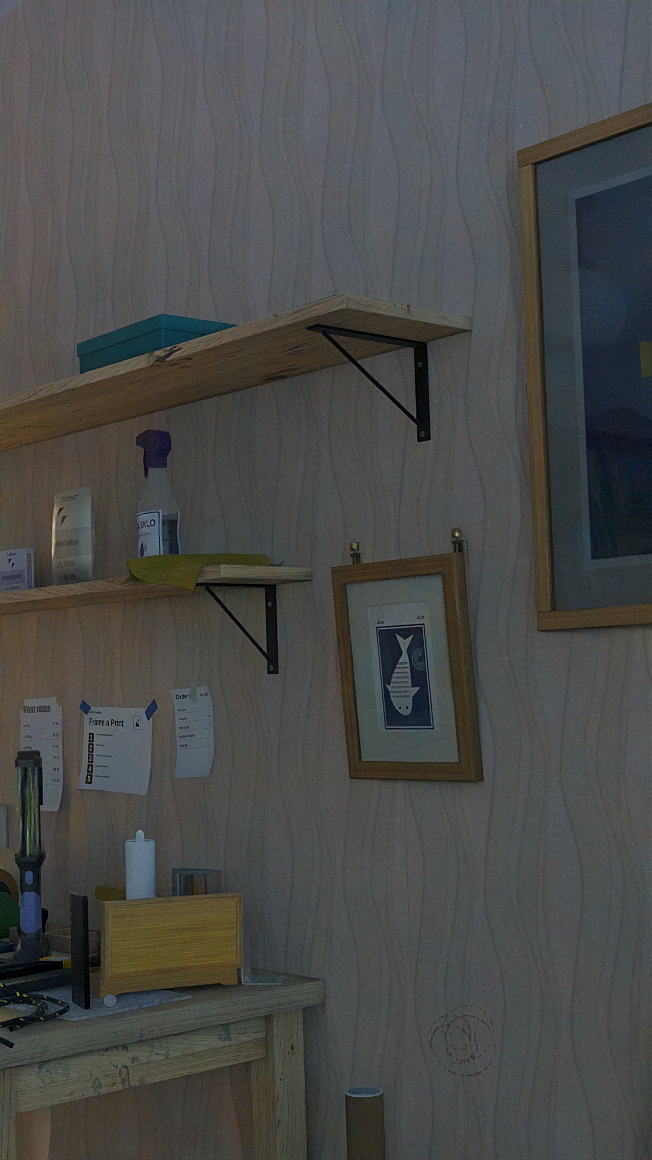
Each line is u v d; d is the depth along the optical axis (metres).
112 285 2.887
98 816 2.878
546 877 2.097
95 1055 2.179
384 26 2.369
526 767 2.127
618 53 2.042
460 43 2.252
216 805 2.622
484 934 2.175
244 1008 2.304
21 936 2.601
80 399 2.631
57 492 3.007
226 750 2.606
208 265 2.676
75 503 2.745
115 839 2.836
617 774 2.015
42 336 3.061
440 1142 2.227
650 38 2.005
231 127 2.638
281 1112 2.361
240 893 2.379
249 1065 2.542
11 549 3.127
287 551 2.505
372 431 2.367
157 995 2.301
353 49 2.419
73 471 2.968
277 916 2.500
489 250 2.200
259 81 2.586
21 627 3.091
